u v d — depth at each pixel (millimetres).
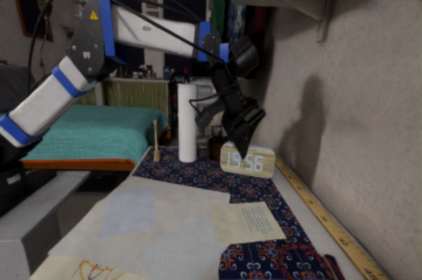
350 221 339
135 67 3939
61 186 478
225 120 486
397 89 265
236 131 441
